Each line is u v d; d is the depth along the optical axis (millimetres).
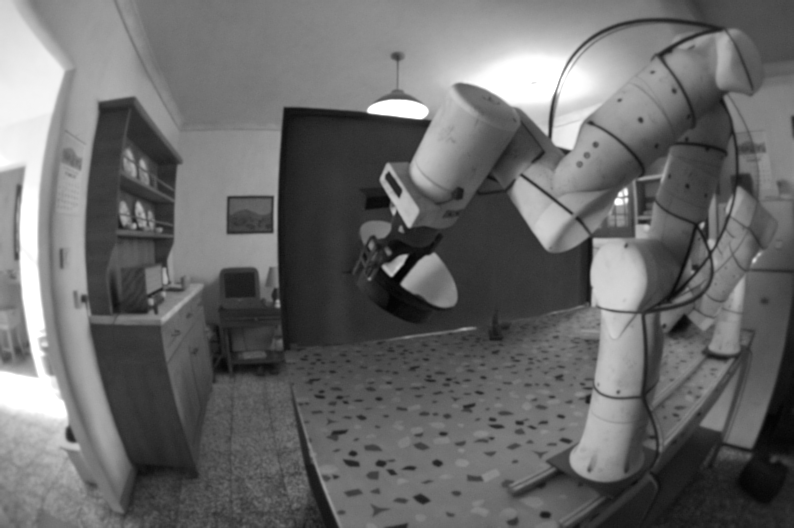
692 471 879
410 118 1563
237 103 2680
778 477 464
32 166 1438
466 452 646
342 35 1829
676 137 331
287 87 2532
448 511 452
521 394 925
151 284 1374
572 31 1647
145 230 1705
